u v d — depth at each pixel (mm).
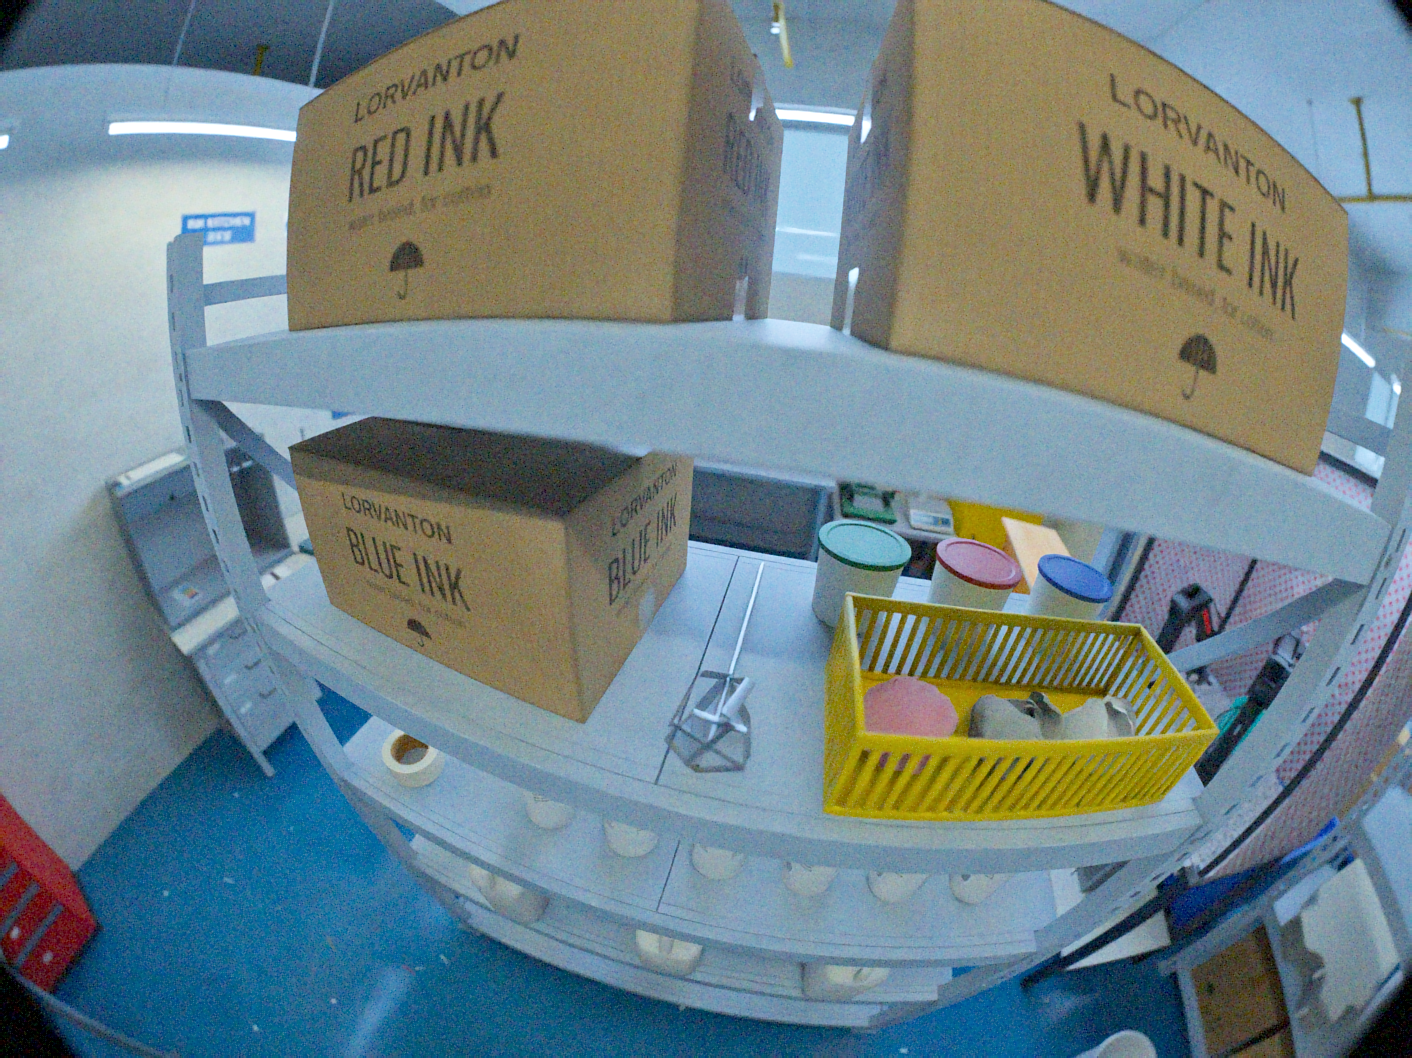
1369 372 1451
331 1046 444
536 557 368
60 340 503
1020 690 496
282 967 609
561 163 240
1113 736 381
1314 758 299
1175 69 119
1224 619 1080
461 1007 771
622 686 498
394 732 721
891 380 199
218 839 899
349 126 260
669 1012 899
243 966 517
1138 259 185
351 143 266
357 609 506
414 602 449
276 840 1046
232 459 1243
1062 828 313
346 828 1238
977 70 165
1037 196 188
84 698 631
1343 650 150
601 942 731
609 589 452
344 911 927
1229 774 251
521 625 406
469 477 392
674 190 234
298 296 342
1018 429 192
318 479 435
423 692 439
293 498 1920
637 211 243
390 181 272
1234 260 162
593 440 243
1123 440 178
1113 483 187
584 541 384
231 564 438
